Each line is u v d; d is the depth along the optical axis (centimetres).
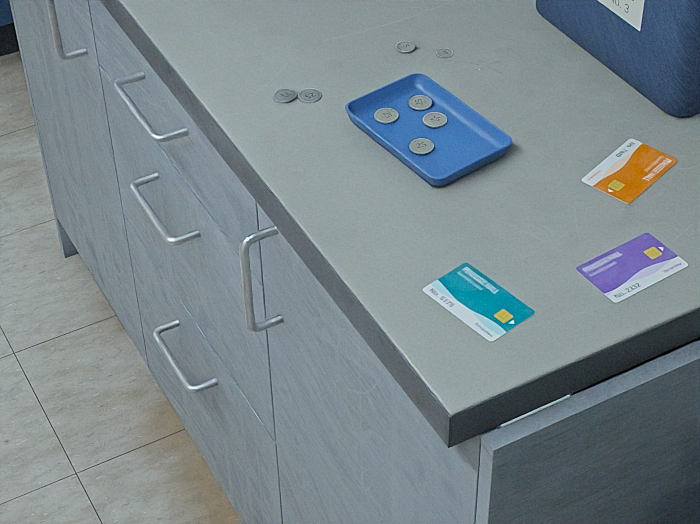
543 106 143.2
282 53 150.9
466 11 156.2
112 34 178.4
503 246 127.8
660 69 139.2
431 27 154.0
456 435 115.1
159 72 154.0
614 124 140.8
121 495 224.1
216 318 180.3
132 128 185.7
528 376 116.1
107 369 244.1
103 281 239.3
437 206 132.1
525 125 140.9
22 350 247.9
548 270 125.4
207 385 190.7
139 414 236.5
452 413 113.5
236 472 199.6
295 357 155.5
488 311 121.6
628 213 130.8
